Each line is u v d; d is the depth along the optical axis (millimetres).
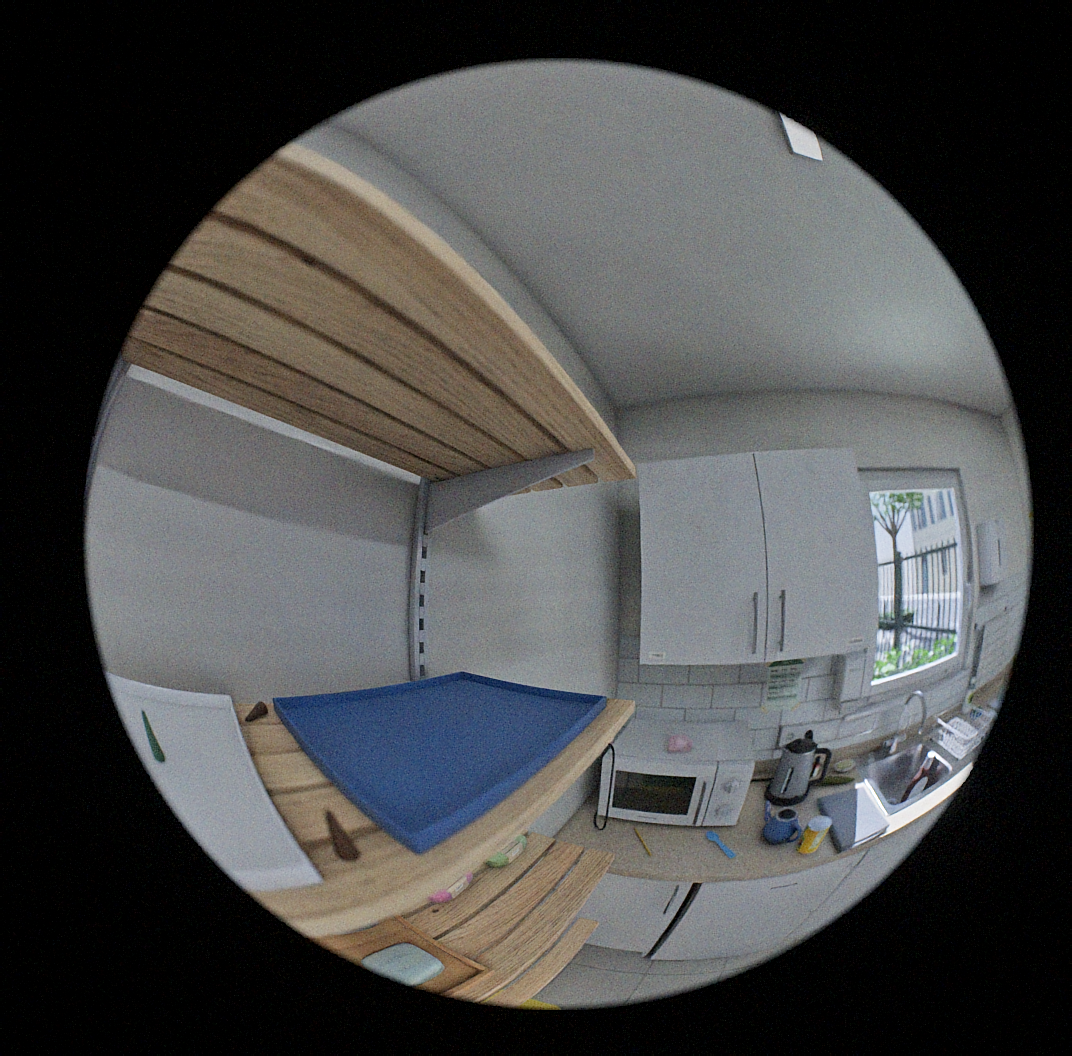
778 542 752
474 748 204
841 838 221
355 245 75
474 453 328
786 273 482
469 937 95
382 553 358
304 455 259
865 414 826
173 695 63
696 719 1006
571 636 826
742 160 175
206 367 97
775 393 1058
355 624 310
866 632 557
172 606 102
